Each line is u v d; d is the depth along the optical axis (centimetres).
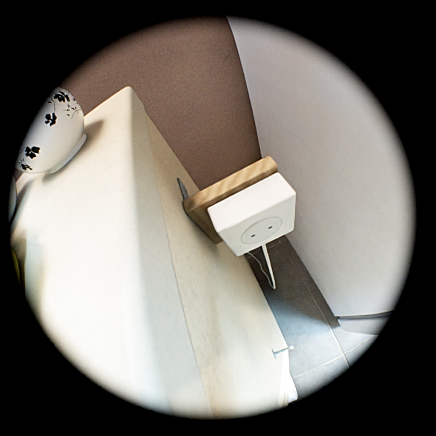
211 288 14.8
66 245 8.6
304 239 64.7
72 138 13.7
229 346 12.0
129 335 5.1
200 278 13.5
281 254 94.3
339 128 23.0
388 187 19.3
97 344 5.3
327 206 37.5
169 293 7.7
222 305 15.3
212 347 9.6
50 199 12.4
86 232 8.4
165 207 13.9
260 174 17.7
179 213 16.7
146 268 7.1
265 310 50.8
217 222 17.5
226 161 68.1
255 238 20.7
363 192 24.5
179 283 10.0
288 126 36.4
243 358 13.3
